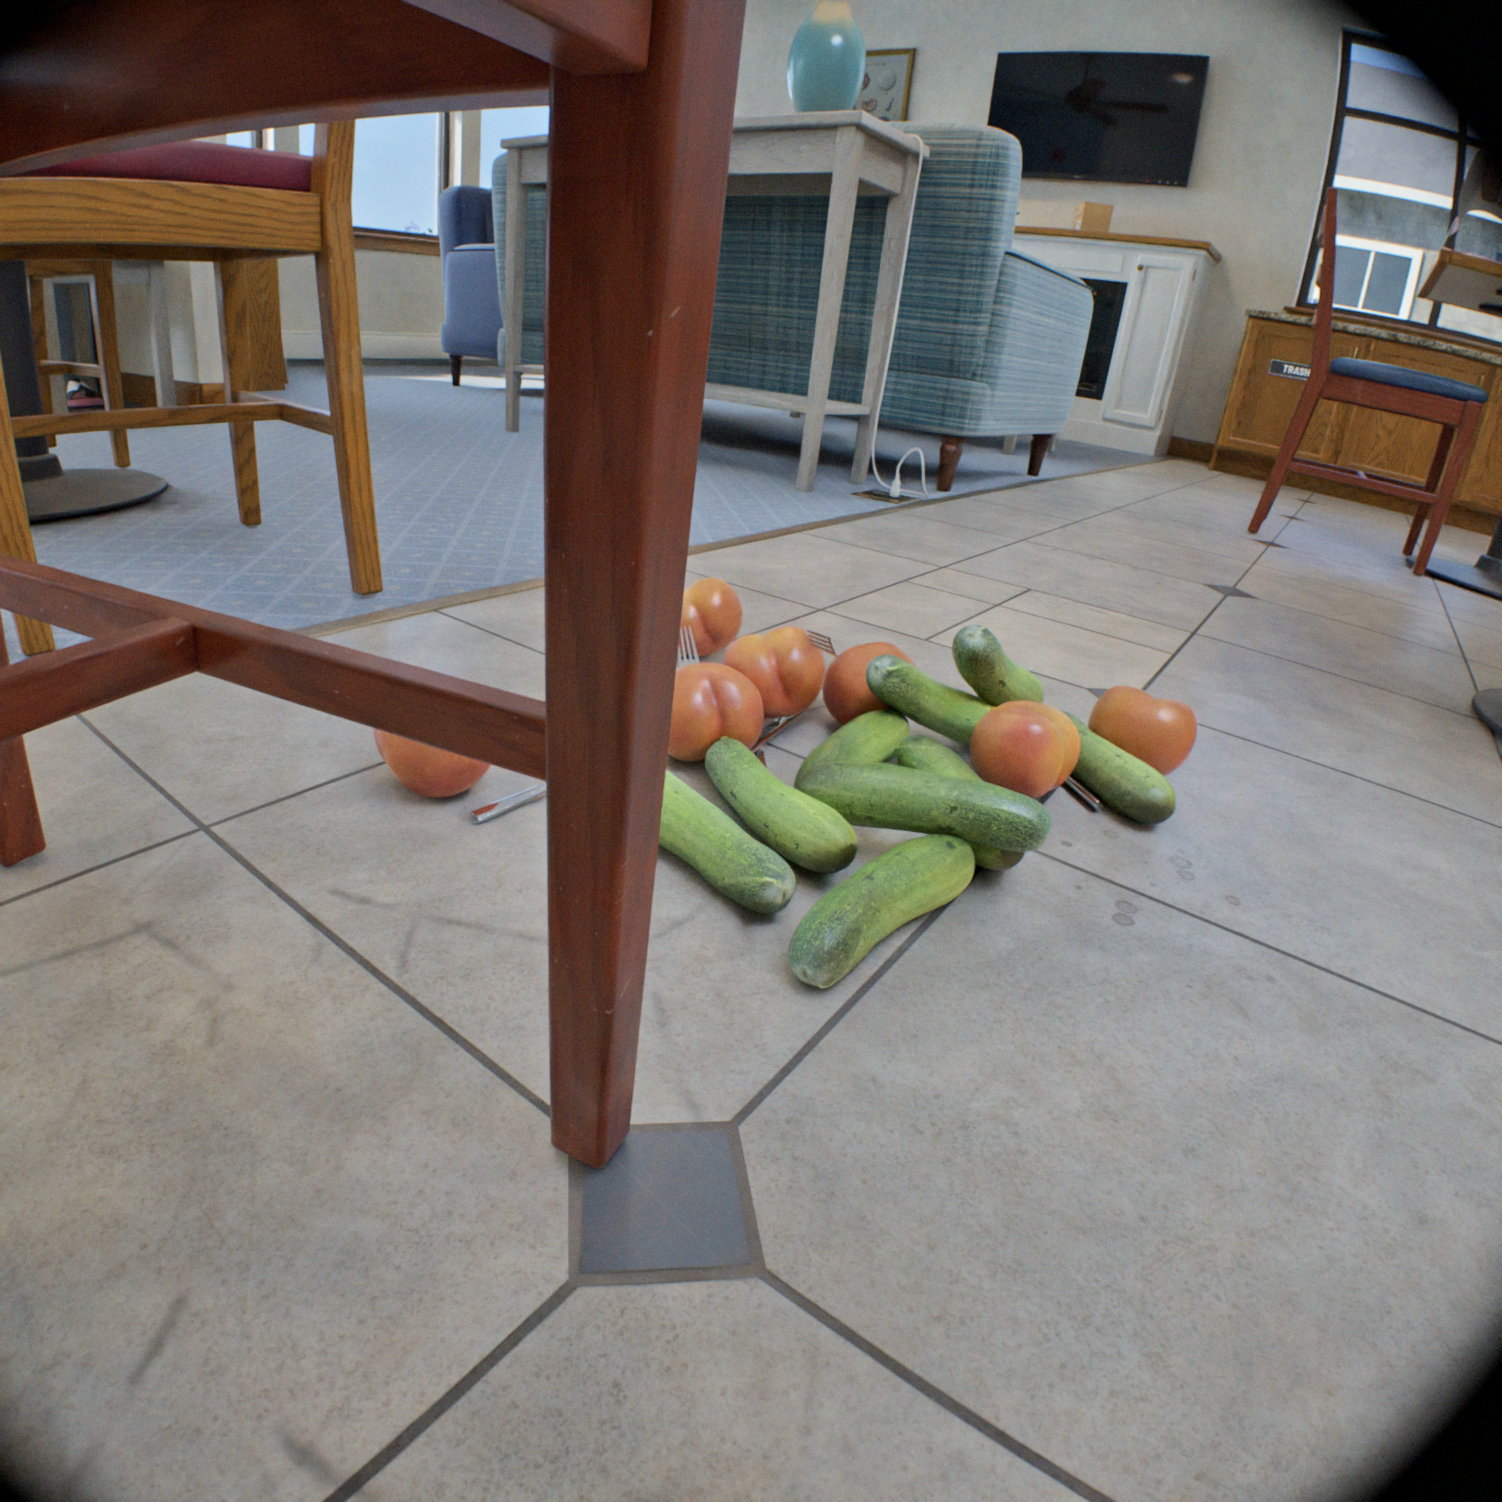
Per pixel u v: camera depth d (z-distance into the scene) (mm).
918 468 2600
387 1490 242
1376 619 1469
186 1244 307
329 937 476
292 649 317
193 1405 255
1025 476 2713
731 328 2385
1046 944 530
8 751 465
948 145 1834
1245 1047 457
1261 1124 407
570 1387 279
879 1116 400
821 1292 319
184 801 585
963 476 2538
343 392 917
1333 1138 399
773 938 512
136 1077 374
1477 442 3182
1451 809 763
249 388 1190
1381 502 3553
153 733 669
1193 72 3678
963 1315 313
